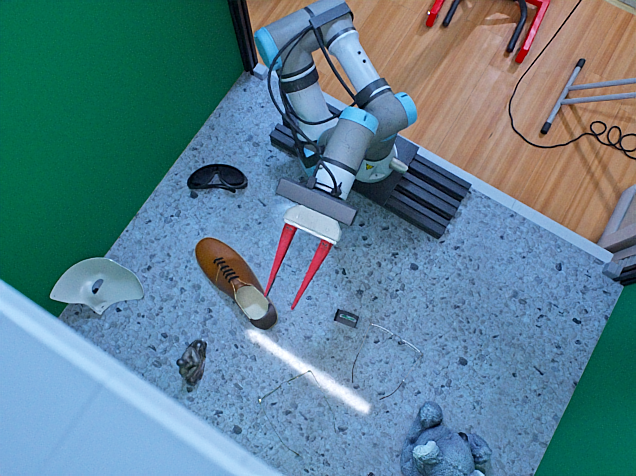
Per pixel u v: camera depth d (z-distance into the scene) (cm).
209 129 126.4
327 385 110.7
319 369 111.6
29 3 64.9
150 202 121.5
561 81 212.6
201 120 124.4
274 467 106.5
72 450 9.3
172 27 94.1
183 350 112.6
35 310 11.0
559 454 101.3
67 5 70.4
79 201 97.7
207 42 107.6
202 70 112.0
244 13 109.6
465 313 114.7
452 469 89.3
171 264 117.6
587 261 117.7
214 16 104.6
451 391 110.3
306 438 107.9
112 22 79.8
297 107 94.2
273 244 118.8
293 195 72.5
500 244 118.8
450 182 119.2
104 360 10.5
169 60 98.9
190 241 119.0
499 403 109.7
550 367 111.6
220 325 114.0
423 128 207.1
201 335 113.5
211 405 109.6
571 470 94.4
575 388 110.3
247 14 110.2
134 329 113.8
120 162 102.9
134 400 9.5
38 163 82.1
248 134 126.1
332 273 117.0
